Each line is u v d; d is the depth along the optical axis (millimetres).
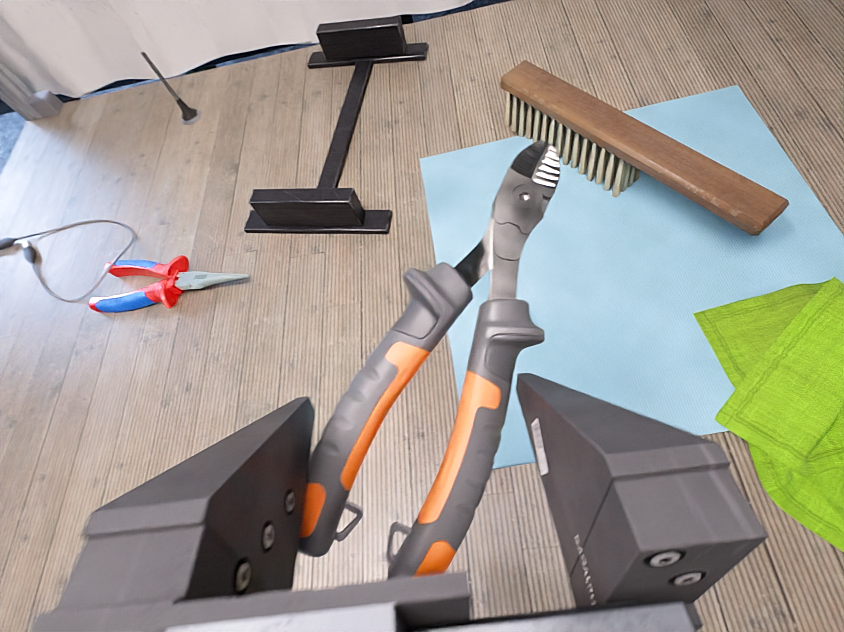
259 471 126
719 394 369
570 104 453
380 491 385
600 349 403
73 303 546
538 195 190
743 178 379
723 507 90
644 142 415
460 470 173
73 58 710
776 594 309
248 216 548
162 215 588
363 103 619
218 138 640
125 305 509
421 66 633
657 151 408
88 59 720
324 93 644
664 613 80
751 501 335
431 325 176
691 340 393
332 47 644
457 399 409
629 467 95
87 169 661
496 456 378
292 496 150
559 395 148
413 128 579
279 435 145
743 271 413
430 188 524
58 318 539
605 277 434
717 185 381
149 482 110
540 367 406
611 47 582
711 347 386
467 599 81
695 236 437
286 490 146
